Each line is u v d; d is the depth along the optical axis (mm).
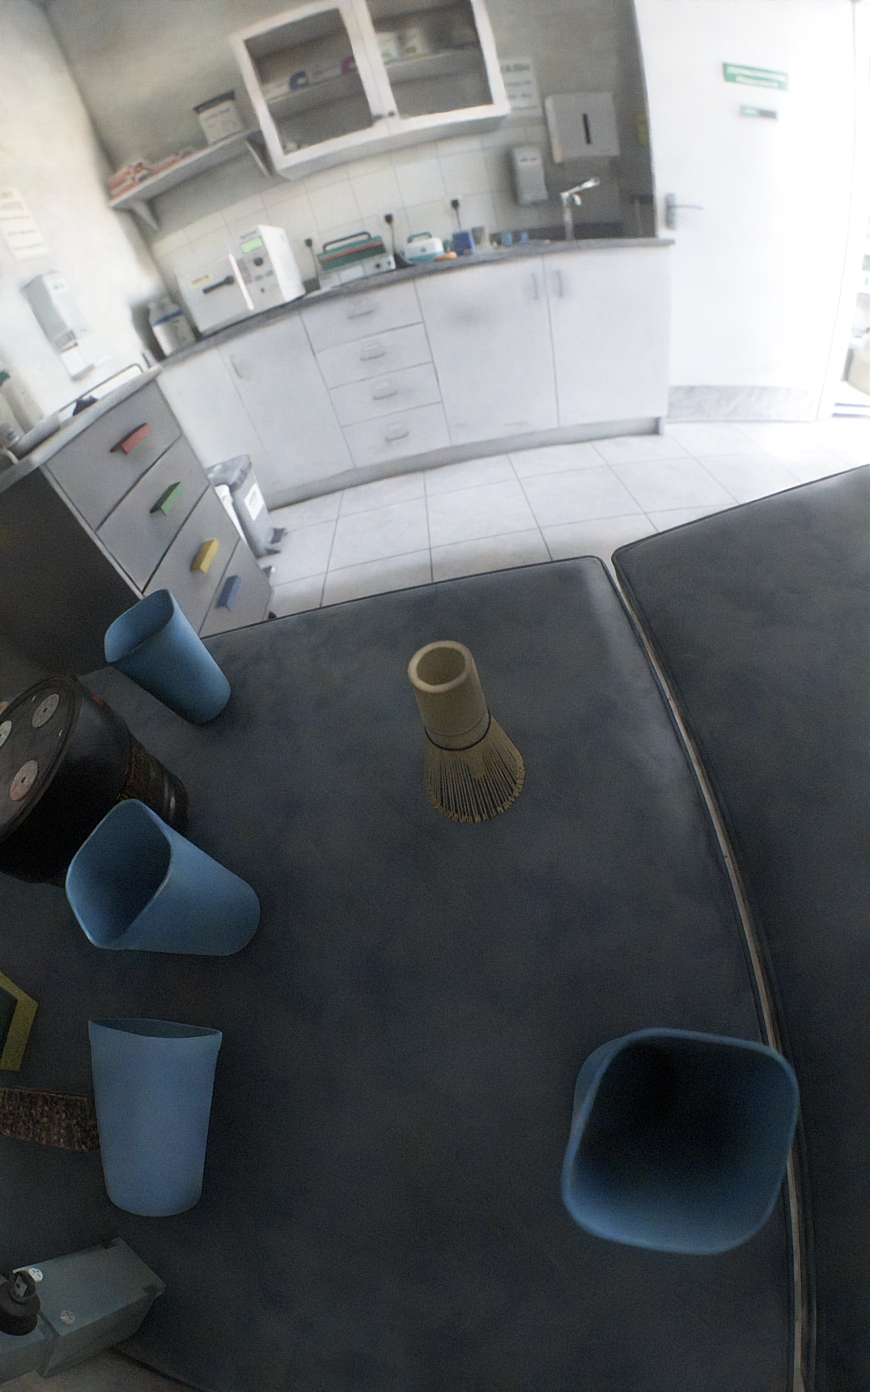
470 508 1728
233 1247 134
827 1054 133
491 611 354
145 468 857
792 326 1353
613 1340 82
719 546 311
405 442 1867
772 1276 81
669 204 1076
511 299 1365
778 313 1326
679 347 1578
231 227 1360
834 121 557
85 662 966
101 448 718
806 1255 83
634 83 815
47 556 715
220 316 1357
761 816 210
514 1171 147
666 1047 150
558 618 334
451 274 1292
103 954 254
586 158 1096
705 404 1775
